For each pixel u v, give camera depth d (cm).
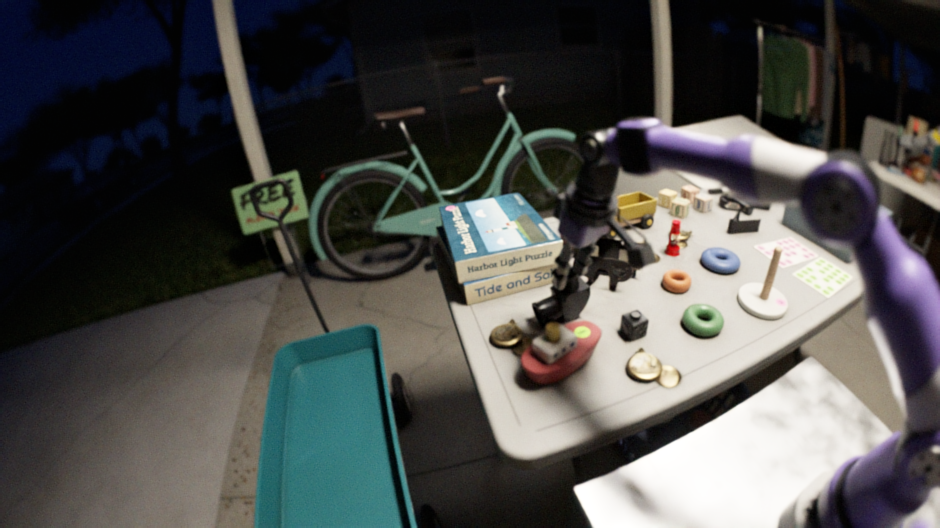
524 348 55.9
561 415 44.5
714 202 93.0
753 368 45.8
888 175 107.5
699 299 59.3
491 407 47.2
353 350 132.1
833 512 19.0
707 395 44.6
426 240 218.1
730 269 62.9
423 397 142.2
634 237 81.0
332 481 86.7
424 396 142.6
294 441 98.7
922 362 12.4
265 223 213.2
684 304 58.9
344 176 195.4
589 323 53.5
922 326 12.5
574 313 58.9
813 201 18.7
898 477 13.3
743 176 23.5
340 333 128.2
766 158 21.7
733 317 53.8
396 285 216.0
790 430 36.8
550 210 281.2
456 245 68.1
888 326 15.0
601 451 111.0
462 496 104.0
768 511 28.8
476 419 130.3
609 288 66.0
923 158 116.6
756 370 46.5
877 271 15.8
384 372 108.3
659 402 43.3
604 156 36.7
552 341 47.6
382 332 180.2
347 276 232.4
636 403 44.0
